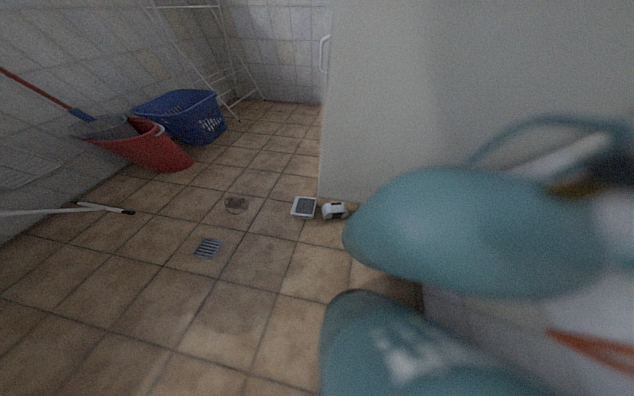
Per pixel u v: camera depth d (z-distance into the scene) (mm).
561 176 174
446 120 256
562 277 134
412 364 144
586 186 117
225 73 1284
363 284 499
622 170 95
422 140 303
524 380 127
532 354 234
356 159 398
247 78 1289
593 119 134
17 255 554
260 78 1269
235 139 1021
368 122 288
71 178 693
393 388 131
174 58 937
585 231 128
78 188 720
